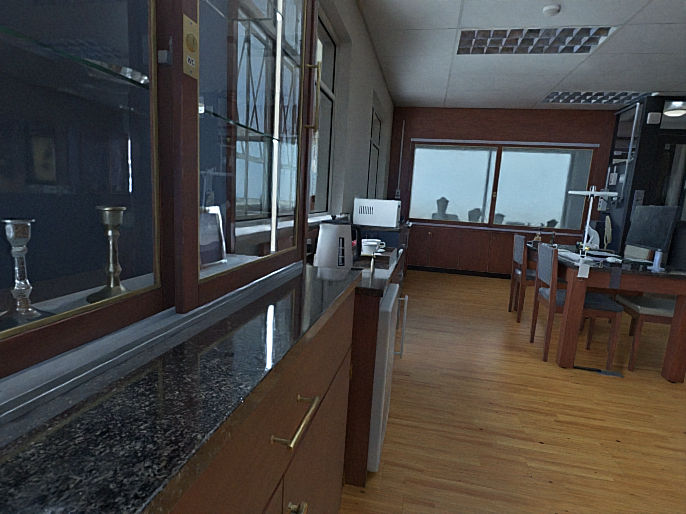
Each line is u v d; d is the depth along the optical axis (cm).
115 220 64.6
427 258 611.9
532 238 575.8
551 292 278.1
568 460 175.4
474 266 598.9
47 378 41.1
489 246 590.0
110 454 31.7
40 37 59.9
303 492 77.9
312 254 207.3
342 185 290.8
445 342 313.3
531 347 313.8
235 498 45.7
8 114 56.4
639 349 324.4
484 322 372.5
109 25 72.0
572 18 284.1
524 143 558.8
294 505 68.4
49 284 65.1
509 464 170.3
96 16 69.2
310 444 80.0
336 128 285.4
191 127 58.2
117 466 30.4
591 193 297.1
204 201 108.2
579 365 283.4
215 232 99.6
